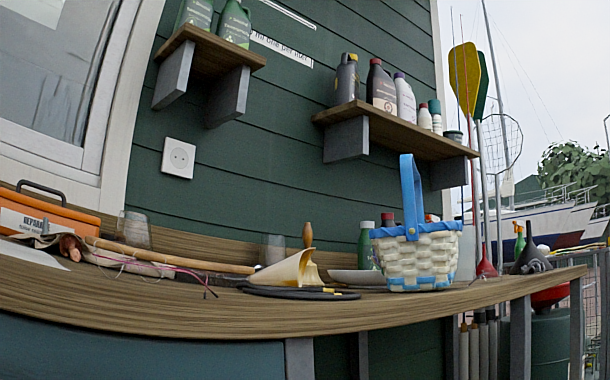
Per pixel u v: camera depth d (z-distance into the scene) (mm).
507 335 1434
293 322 369
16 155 566
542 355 1295
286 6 1328
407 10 1938
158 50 887
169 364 260
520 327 821
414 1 2023
